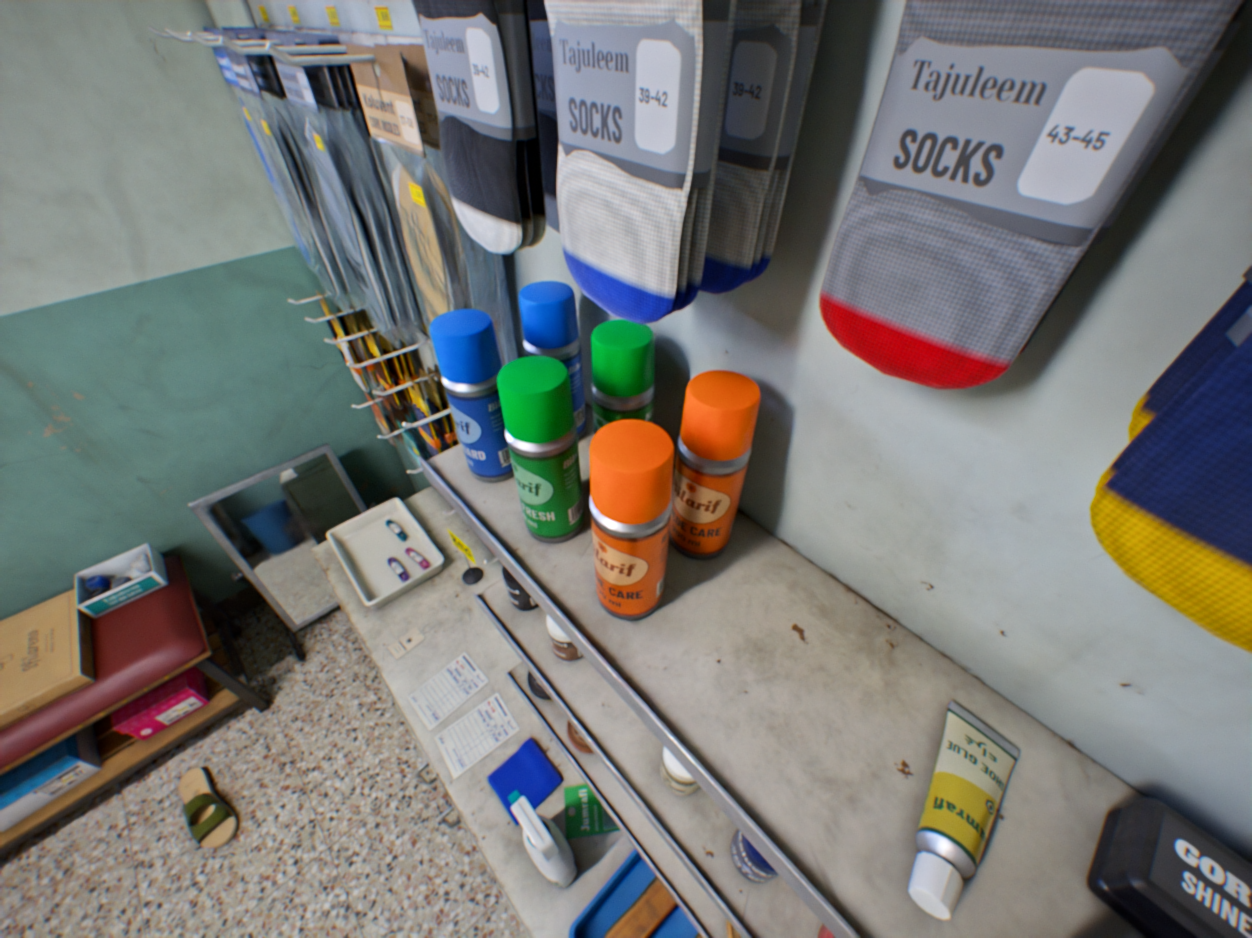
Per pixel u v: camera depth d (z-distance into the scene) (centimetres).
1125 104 14.0
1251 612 12.3
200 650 127.6
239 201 119.3
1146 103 13.8
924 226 19.1
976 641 32.4
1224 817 25.8
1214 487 11.8
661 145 19.5
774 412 36.0
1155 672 25.1
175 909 119.6
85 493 128.0
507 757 99.3
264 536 153.1
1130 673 26.0
